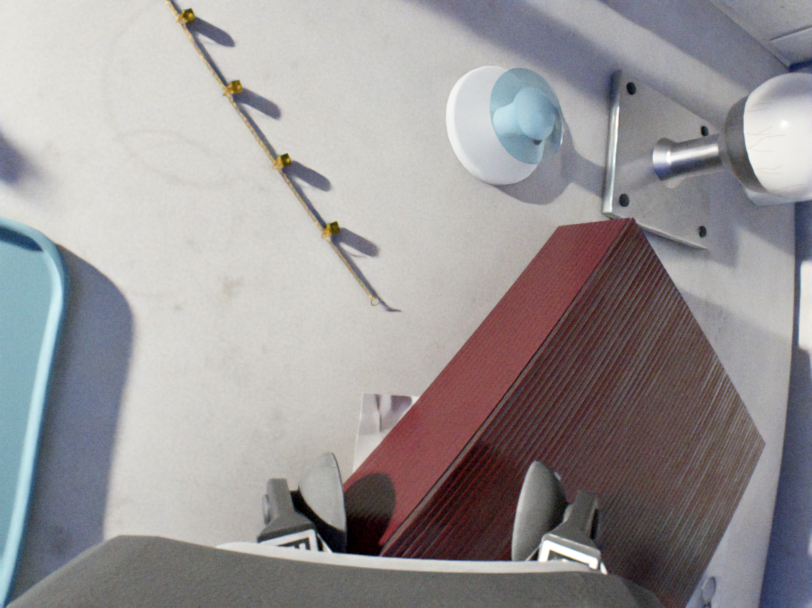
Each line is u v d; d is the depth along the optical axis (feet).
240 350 0.696
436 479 0.641
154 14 0.725
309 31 0.851
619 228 0.914
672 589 0.801
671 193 1.213
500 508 0.664
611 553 0.746
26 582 0.479
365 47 0.900
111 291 0.626
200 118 0.734
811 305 1.516
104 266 0.628
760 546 1.230
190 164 0.715
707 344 0.963
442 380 0.824
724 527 0.905
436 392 0.806
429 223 0.896
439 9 0.998
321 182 0.812
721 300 1.293
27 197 0.593
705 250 1.292
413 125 0.919
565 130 1.108
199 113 0.735
